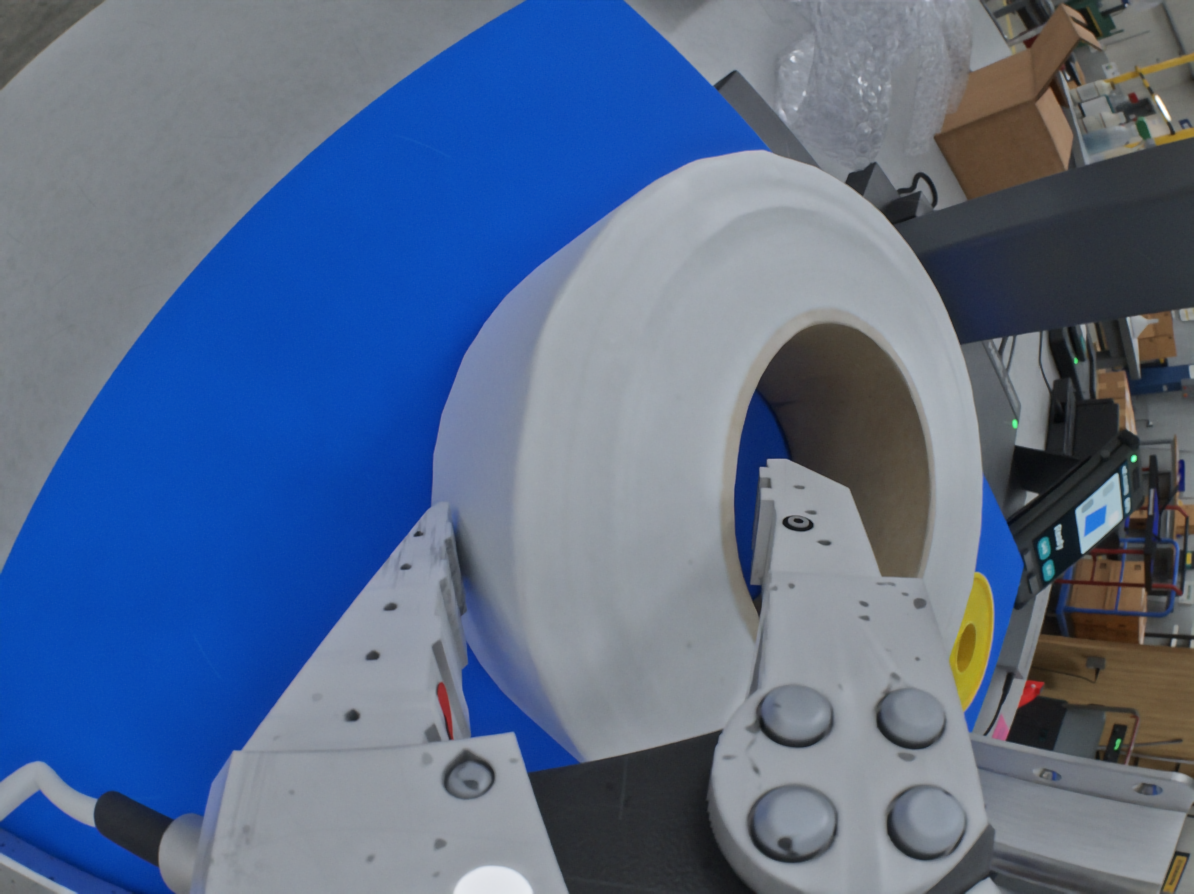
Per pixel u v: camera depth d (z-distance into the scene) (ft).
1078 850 0.290
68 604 0.254
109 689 0.262
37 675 0.230
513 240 0.443
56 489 0.256
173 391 0.308
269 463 0.342
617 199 0.497
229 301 0.330
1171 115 18.320
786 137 0.742
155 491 0.298
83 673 0.252
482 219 0.430
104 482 0.278
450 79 0.418
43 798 0.209
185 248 0.455
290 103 0.509
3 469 0.339
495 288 0.433
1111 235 0.477
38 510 0.247
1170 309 0.475
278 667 0.332
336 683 0.181
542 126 0.461
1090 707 5.686
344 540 0.366
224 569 0.320
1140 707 6.185
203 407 0.319
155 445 0.300
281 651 0.335
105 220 0.403
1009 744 0.393
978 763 0.450
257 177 0.494
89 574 0.266
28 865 0.165
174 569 0.301
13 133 0.319
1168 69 19.527
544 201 0.459
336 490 0.365
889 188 0.894
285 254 0.351
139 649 0.280
